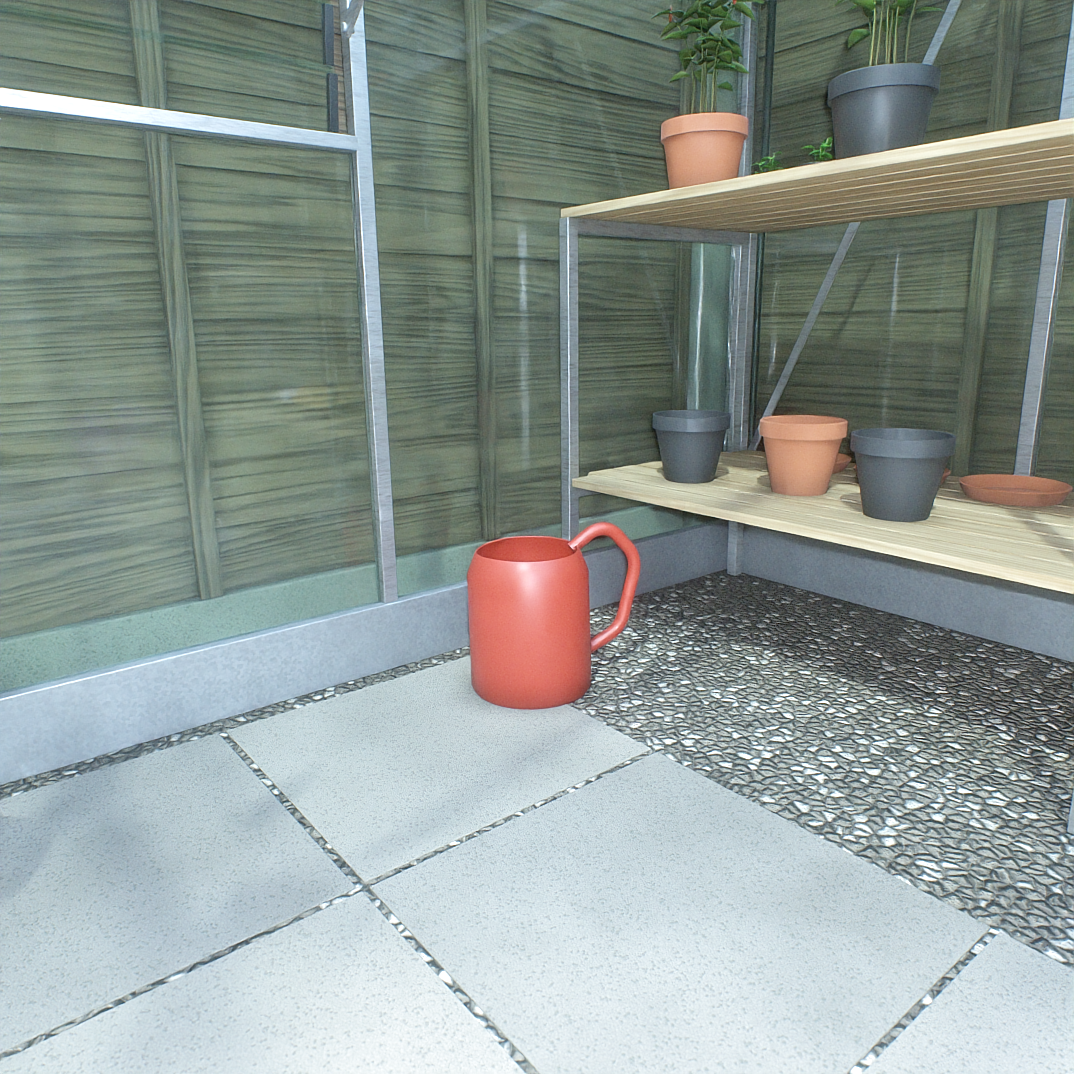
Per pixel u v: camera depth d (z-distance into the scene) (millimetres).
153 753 1165
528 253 1656
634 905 846
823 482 1362
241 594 1395
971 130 1545
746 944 791
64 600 1244
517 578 1237
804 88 1786
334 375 1447
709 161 1346
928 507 1183
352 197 1274
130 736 1186
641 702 1302
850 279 1777
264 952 791
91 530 1249
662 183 1850
